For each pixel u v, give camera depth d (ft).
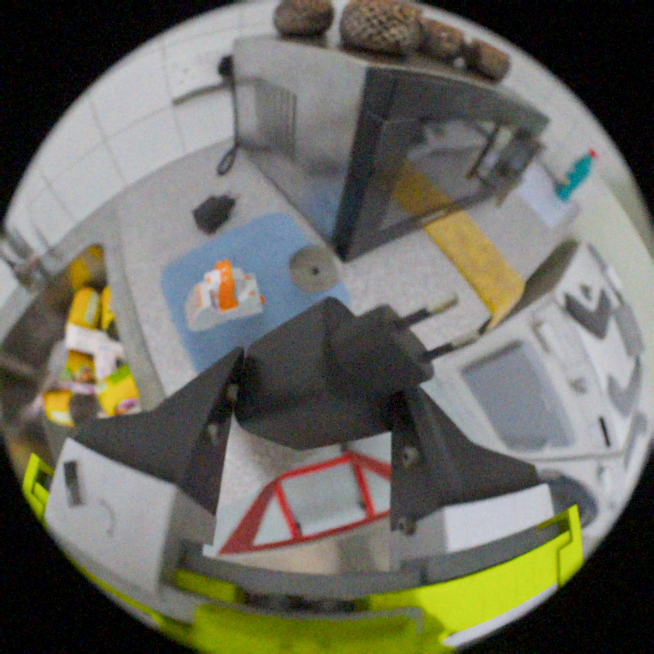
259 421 0.273
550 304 1.759
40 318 1.109
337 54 0.443
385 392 0.293
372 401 0.275
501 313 1.272
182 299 1.076
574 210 1.931
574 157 1.712
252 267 1.159
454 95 0.495
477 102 0.548
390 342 0.226
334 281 1.094
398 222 1.096
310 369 0.238
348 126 0.633
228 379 0.275
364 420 0.251
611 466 1.337
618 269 1.894
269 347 0.311
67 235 1.160
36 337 1.153
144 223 1.220
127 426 0.178
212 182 1.356
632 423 1.328
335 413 0.238
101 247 1.171
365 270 1.225
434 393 4.127
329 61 0.479
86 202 1.147
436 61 0.624
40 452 0.965
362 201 0.815
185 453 0.174
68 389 1.235
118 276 1.084
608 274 1.830
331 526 3.287
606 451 1.425
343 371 0.255
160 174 1.375
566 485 1.983
